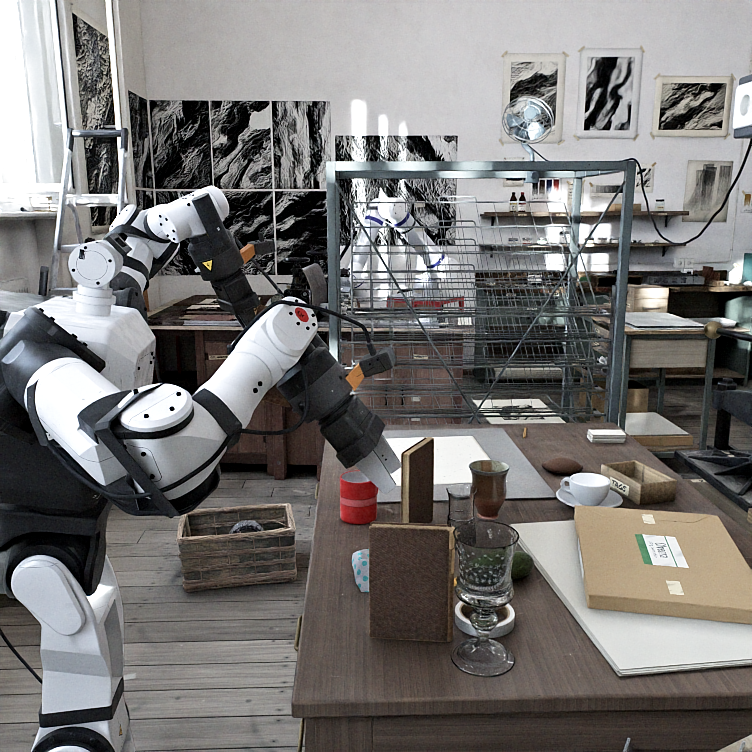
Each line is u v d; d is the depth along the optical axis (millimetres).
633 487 1710
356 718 1045
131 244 1533
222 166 6718
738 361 6772
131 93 6120
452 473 1884
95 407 802
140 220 1561
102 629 1242
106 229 5434
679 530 1484
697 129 6782
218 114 6624
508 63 6611
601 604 1239
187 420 789
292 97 6615
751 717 1064
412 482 1493
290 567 3184
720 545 1419
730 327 6663
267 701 2426
